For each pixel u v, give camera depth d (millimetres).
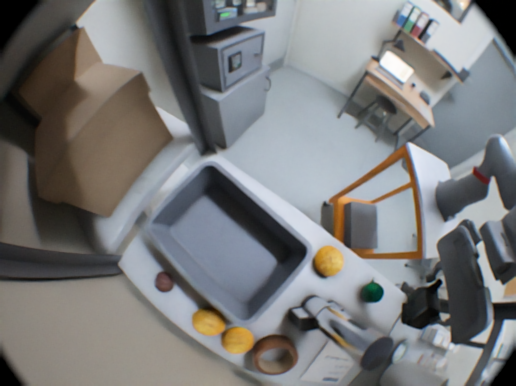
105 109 170
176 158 360
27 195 143
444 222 389
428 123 869
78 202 208
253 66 908
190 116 297
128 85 178
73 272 176
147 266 345
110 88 170
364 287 345
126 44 428
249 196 317
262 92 1204
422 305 160
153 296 325
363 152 1548
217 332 290
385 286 353
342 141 1563
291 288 351
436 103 963
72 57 147
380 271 1215
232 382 231
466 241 117
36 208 164
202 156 430
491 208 519
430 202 406
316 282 356
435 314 129
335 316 213
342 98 1783
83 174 196
